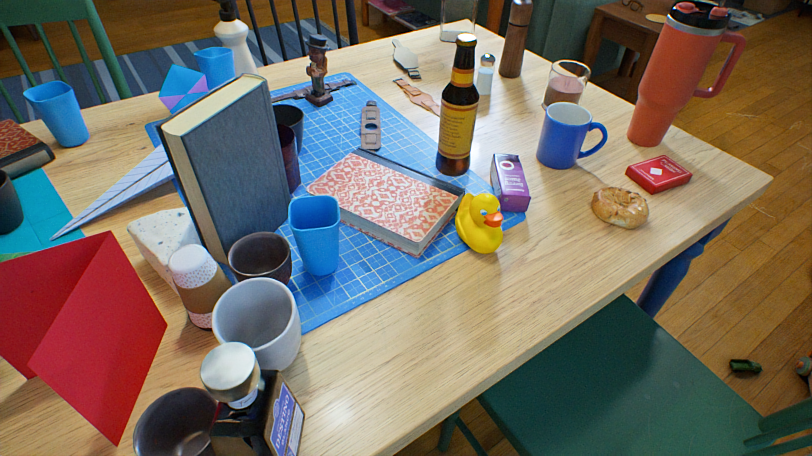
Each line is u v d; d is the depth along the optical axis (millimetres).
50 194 736
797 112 2579
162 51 2804
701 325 1514
